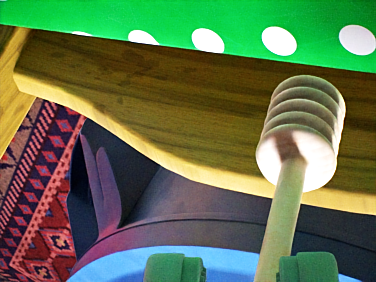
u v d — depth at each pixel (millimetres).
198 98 522
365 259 628
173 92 529
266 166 238
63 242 2368
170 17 461
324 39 427
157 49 551
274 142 233
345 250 635
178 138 509
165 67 541
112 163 878
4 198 2337
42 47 568
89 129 893
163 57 546
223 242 669
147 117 523
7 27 561
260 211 697
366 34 413
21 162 2171
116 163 879
